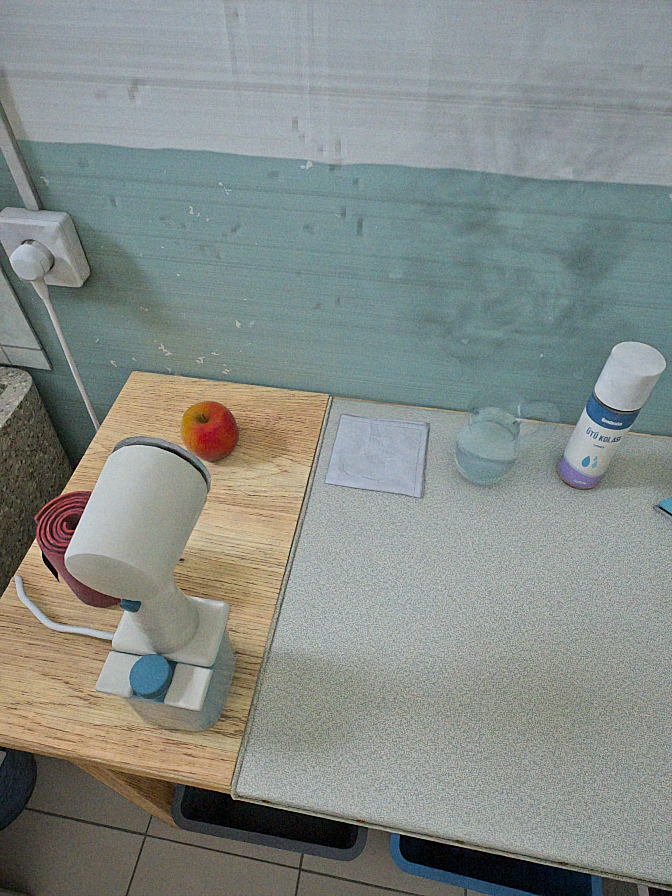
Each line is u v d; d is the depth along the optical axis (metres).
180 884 1.177
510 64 0.494
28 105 0.593
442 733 0.538
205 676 0.483
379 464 0.740
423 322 0.710
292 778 0.516
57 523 0.561
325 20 0.493
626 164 0.536
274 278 0.701
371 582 0.637
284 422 0.790
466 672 0.574
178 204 0.648
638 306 0.643
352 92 0.531
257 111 0.559
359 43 0.501
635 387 0.581
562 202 0.573
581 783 0.511
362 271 0.672
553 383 0.745
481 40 0.484
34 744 0.536
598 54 0.477
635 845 0.482
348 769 0.520
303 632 0.601
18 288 0.786
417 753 0.528
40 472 0.928
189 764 0.524
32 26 0.536
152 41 0.528
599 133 0.521
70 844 1.221
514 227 0.600
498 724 0.543
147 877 1.184
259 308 0.739
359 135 0.559
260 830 1.230
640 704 0.553
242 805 1.259
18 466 0.869
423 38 0.491
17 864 1.200
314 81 0.530
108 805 1.266
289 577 0.642
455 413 0.798
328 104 0.543
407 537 0.673
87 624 0.609
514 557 0.655
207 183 0.623
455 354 0.738
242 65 0.530
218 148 0.592
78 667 0.580
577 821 0.493
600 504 0.700
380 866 1.193
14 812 1.224
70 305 0.793
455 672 0.574
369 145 0.564
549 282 0.640
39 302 0.799
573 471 0.699
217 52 0.526
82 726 0.545
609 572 0.642
